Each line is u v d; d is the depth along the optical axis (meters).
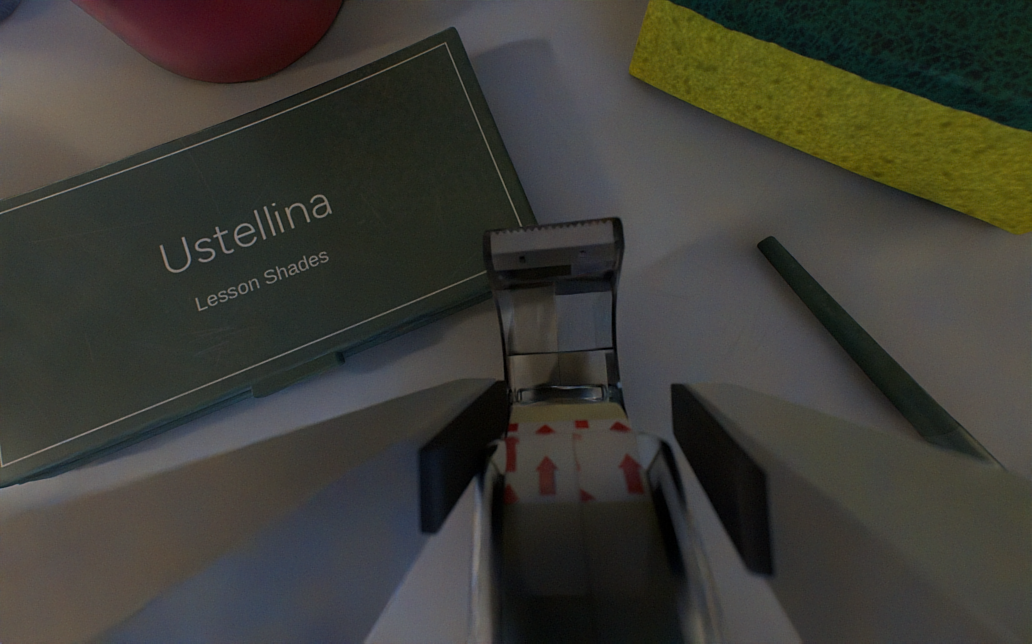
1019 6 0.084
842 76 0.091
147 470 0.122
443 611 0.108
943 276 0.108
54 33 0.147
